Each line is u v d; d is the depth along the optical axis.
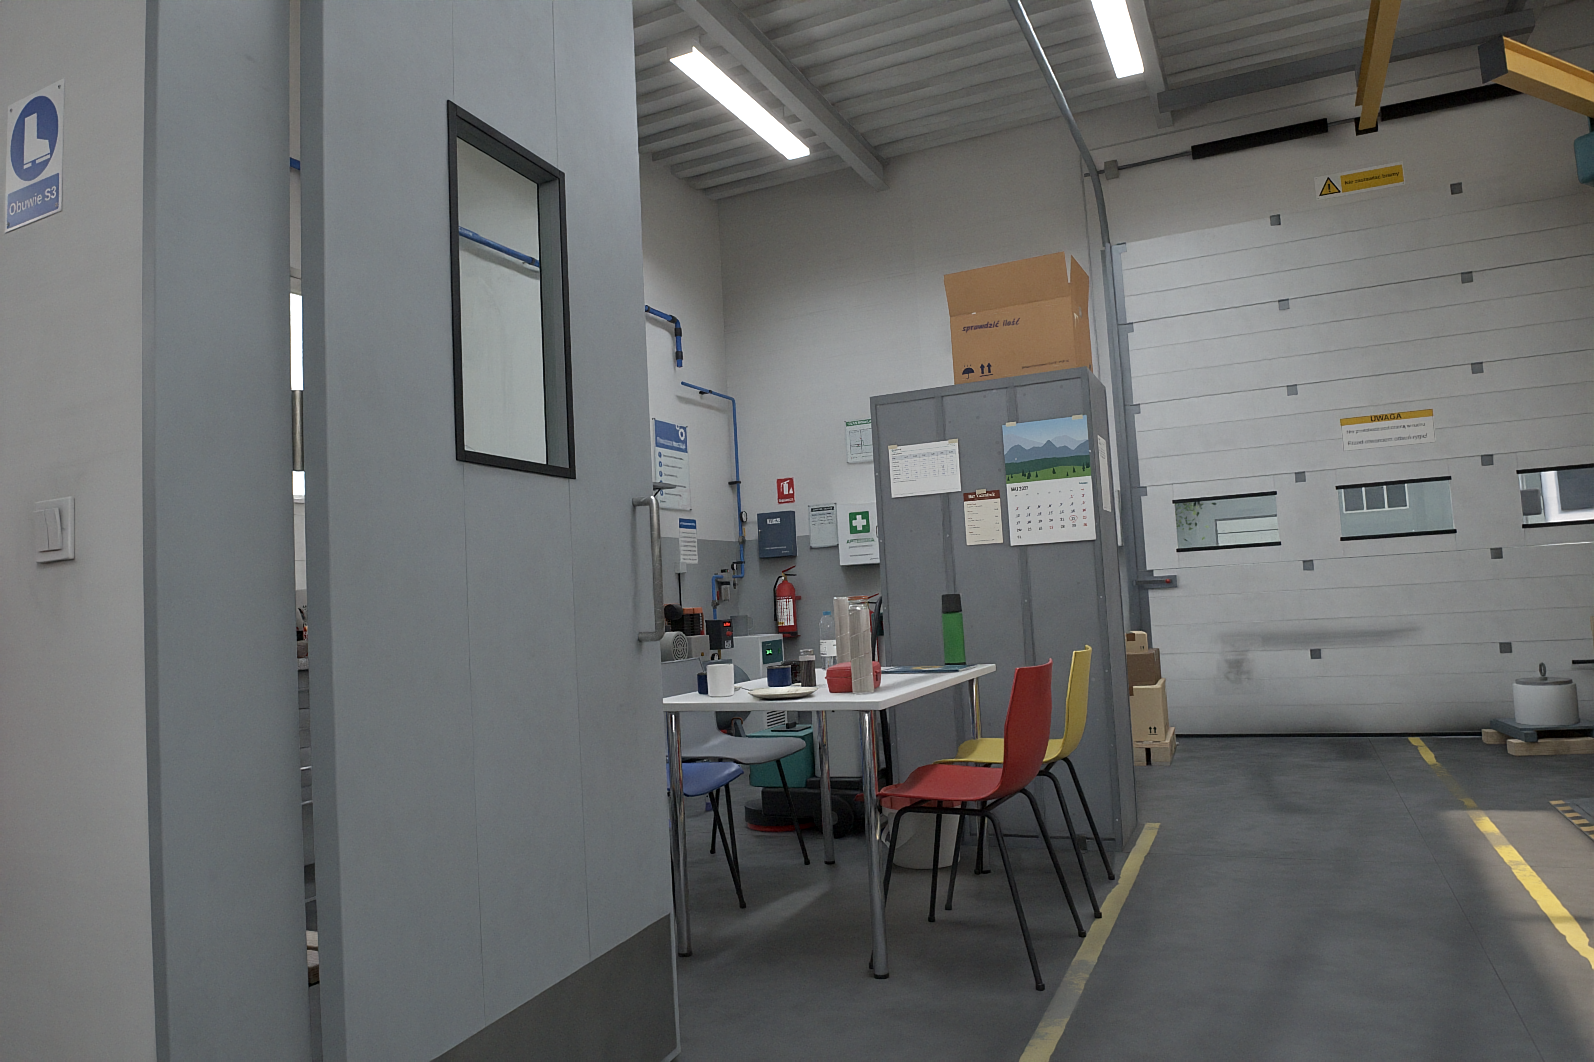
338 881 1.435
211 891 1.318
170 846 1.274
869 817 2.726
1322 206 6.326
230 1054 1.319
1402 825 3.934
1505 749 5.357
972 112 6.848
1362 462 6.096
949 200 7.365
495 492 1.835
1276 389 6.315
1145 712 5.649
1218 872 3.480
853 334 7.641
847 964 2.821
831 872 3.794
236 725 1.373
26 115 1.476
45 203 1.442
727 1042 2.352
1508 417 5.782
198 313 1.369
